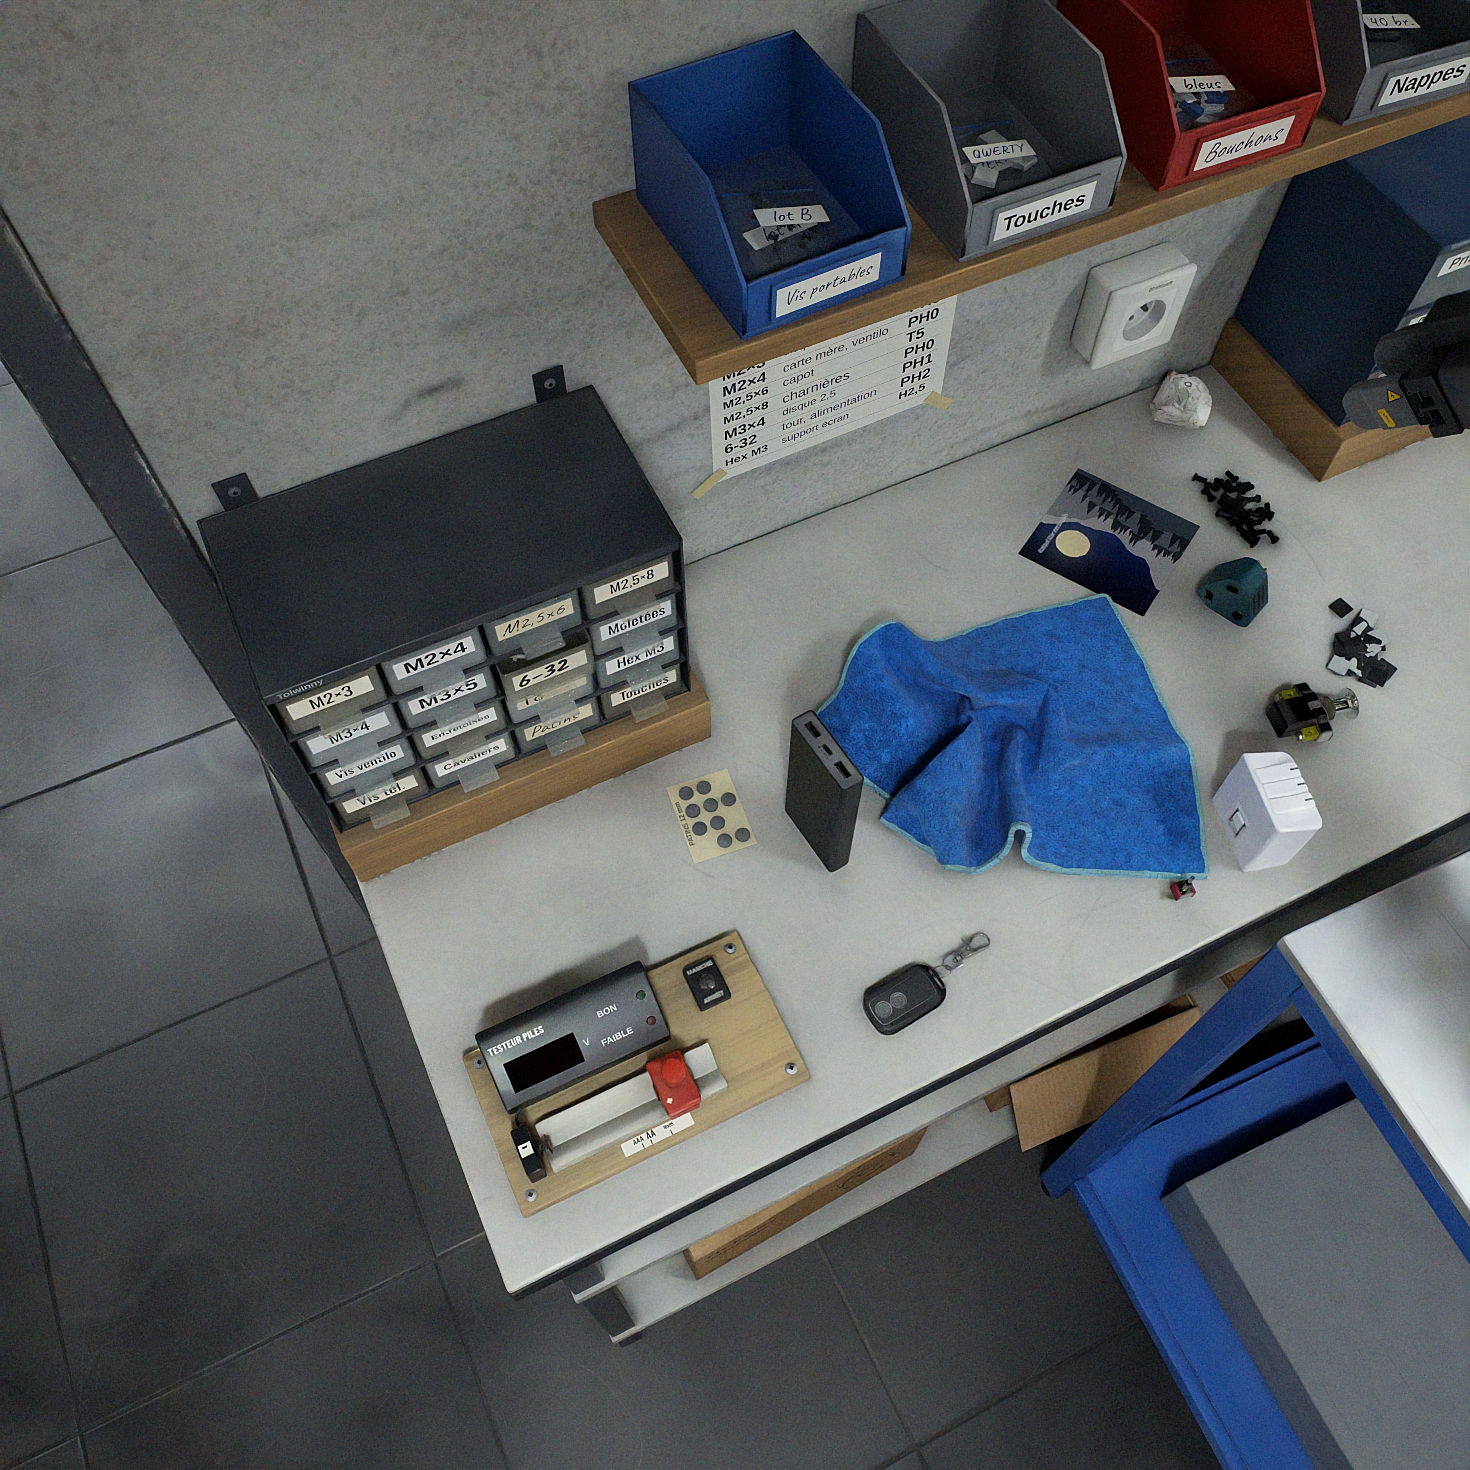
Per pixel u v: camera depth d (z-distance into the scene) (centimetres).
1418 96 80.9
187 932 187.7
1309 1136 148.8
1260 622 108.2
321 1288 164.0
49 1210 168.6
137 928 188.0
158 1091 176.3
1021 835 95.3
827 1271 165.0
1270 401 117.4
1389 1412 134.8
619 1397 157.8
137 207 65.6
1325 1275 141.4
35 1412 157.0
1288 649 106.8
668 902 95.7
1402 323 108.6
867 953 93.7
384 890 96.2
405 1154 172.2
